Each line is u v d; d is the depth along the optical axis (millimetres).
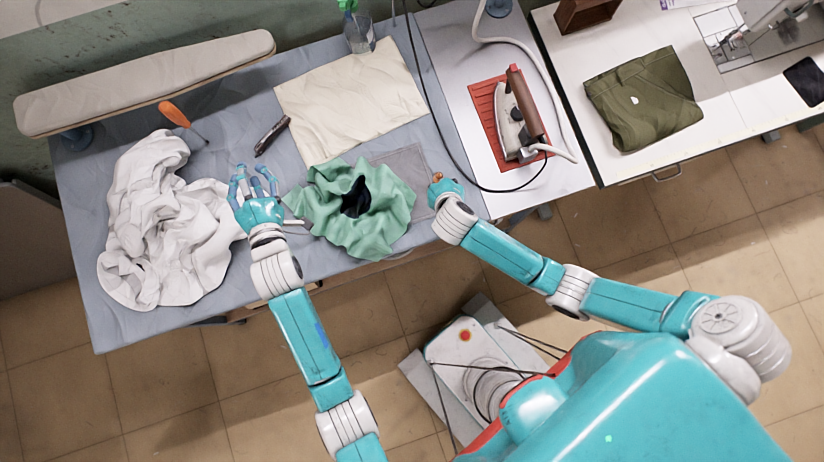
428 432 1857
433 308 1940
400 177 1155
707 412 563
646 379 575
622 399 571
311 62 1211
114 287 1114
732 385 591
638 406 565
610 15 1307
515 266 903
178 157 1086
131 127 1184
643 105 1260
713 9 1325
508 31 1234
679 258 1966
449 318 1932
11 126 1221
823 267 1954
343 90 1194
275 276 732
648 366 583
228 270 1120
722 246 1973
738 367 594
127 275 1116
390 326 1929
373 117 1180
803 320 1918
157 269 1086
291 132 1175
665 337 620
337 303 1947
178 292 1108
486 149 1179
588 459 555
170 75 1046
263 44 1057
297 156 1167
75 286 1968
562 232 1989
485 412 1303
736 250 1970
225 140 1176
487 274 1962
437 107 1186
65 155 1173
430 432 1857
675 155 1252
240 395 1888
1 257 1669
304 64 1210
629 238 1982
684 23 1318
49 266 1831
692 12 1324
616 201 2010
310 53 1215
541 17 1326
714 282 1948
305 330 761
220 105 1192
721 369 598
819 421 1851
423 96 1192
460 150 1166
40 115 1033
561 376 816
